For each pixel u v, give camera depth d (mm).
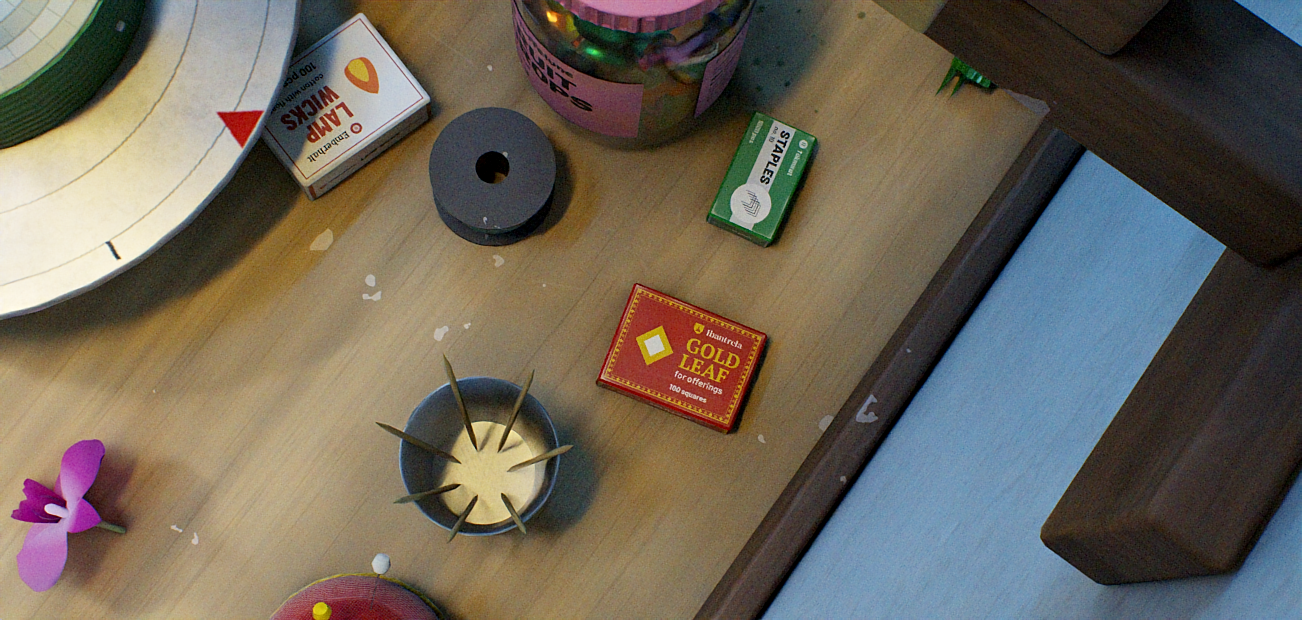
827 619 466
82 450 649
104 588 659
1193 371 221
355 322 687
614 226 703
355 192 699
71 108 625
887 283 706
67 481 650
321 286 689
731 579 627
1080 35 199
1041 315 477
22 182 623
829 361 697
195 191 627
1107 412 320
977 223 679
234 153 631
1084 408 342
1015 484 354
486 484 674
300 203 696
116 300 683
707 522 680
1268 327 205
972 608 315
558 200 704
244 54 639
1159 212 413
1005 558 317
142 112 632
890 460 571
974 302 637
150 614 658
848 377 696
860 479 614
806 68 723
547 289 695
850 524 556
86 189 624
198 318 683
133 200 625
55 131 628
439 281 693
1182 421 210
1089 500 226
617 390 681
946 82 722
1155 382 236
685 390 676
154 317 682
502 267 696
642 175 708
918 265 708
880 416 622
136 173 627
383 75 687
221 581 662
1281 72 202
